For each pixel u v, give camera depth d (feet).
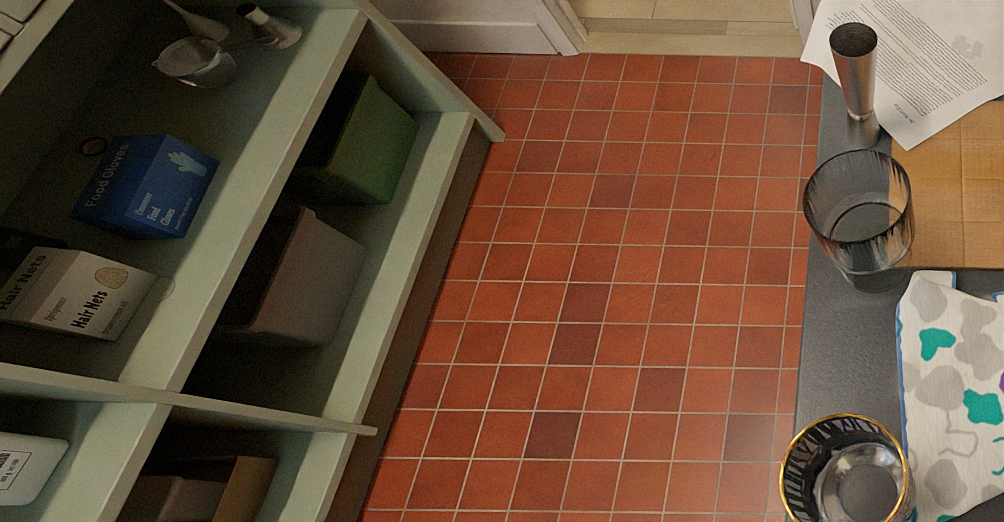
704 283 4.592
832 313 1.255
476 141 4.905
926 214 1.337
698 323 4.461
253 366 3.854
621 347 4.375
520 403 4.198
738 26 5.649
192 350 2.888
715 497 3.977
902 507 0.678
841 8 1.595
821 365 1.210
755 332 4.442
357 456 3.874
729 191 4.924
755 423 4.176
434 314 4.448
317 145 4.348
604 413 4.182
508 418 4.156
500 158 5.008
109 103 3.415
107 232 3.091
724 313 4.497
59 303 2.663
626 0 5.754
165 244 3.070
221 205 3.167
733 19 5.684
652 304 4.521
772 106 5.281
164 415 2.782
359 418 3.778
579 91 5.313
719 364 4.339
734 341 4.411
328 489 3.580
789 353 4.383
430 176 4.449
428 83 4.385
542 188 4.900
